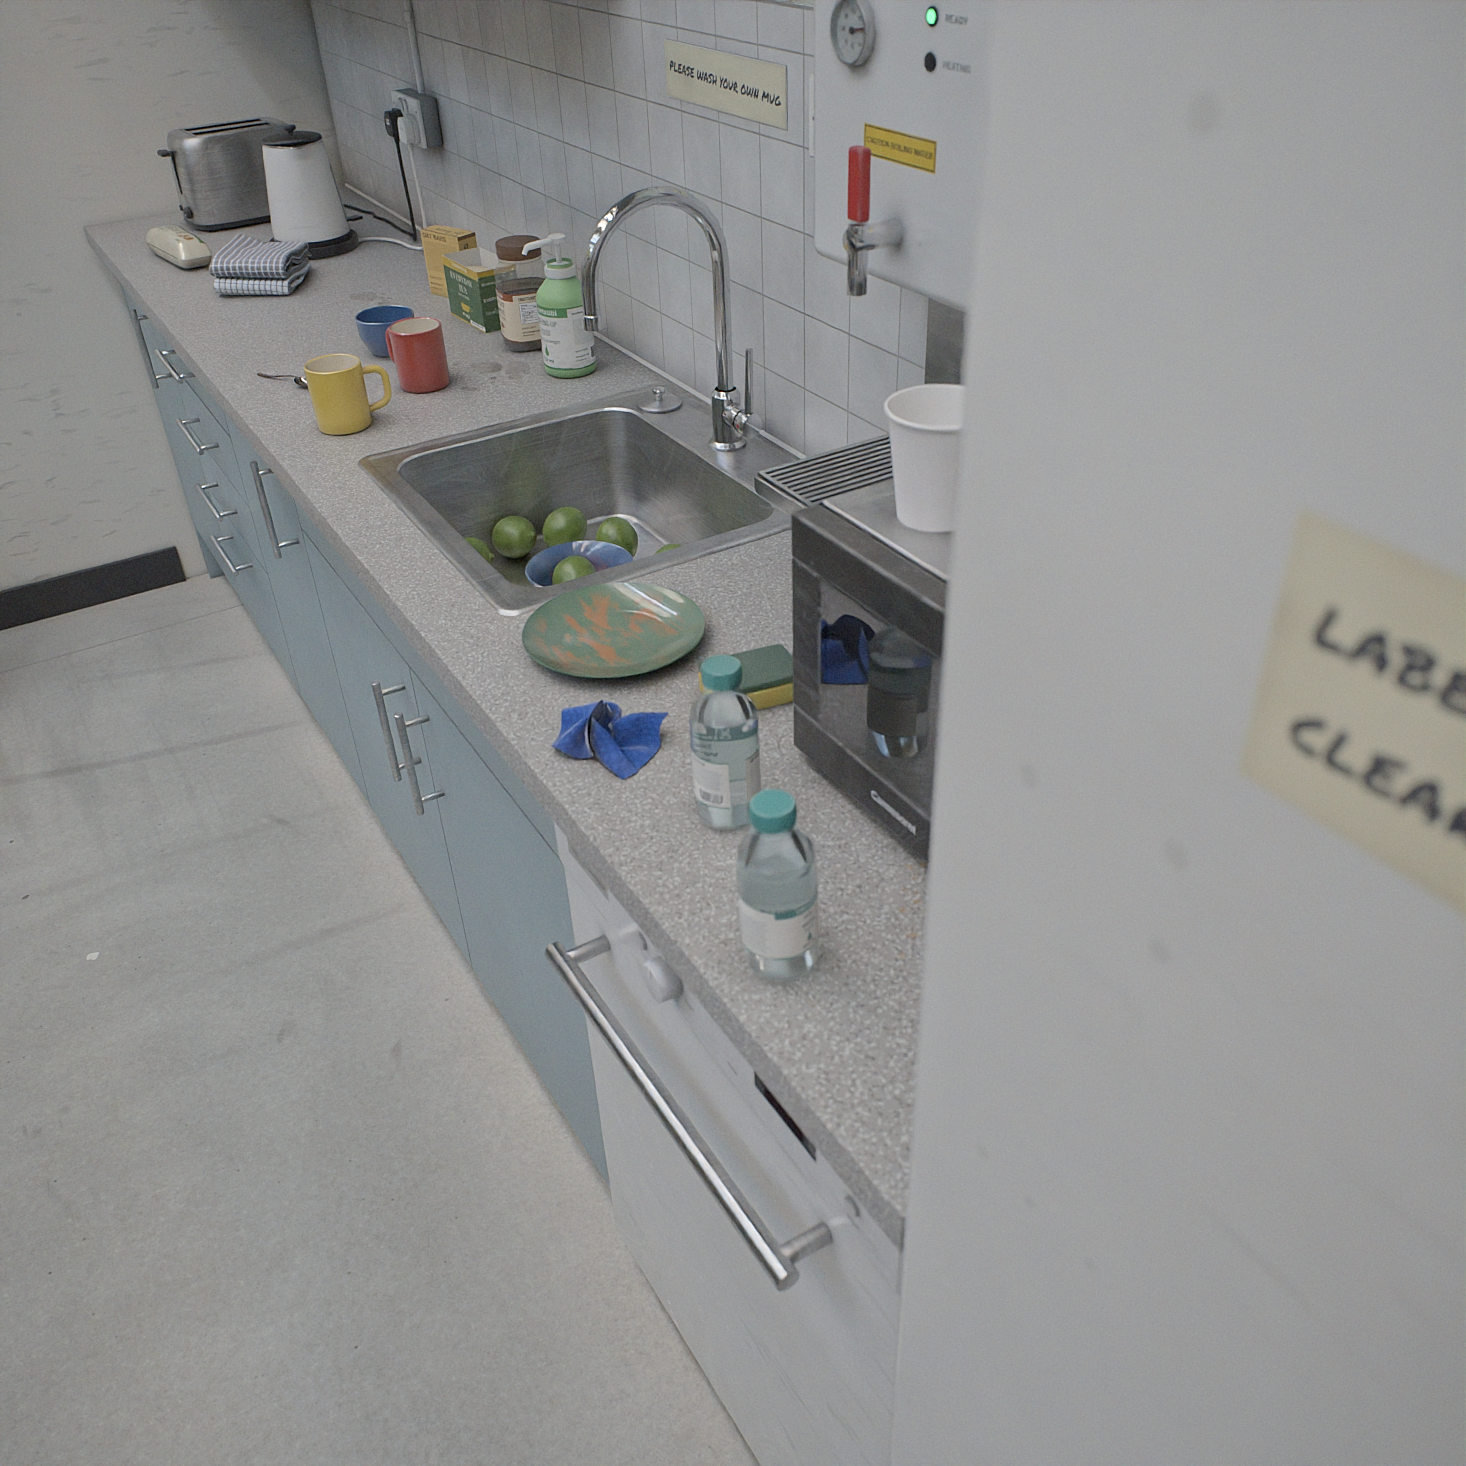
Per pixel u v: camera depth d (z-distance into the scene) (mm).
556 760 1265
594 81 1984
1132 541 418
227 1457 1639
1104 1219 565
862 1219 977
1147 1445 597
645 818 1188
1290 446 355
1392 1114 403
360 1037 2190
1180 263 367
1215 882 437
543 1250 1855
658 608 1478
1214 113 342
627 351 2189
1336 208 322
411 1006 2243
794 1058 956
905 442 1021
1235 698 402
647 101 1869
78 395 3184
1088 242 393
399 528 1688
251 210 2941
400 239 2828
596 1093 1643
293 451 1905
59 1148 2030
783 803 944
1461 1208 392
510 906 1715
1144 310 383
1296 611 370
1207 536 391
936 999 630
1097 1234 574
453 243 2394
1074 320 408
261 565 2646
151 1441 1659
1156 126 359
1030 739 498
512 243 2141
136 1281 1840
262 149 2900
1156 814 451
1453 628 330
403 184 2701
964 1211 680
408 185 2858
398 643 1775
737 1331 1398
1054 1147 581
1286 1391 495
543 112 2169
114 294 3119
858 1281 1038
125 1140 2037
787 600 1502
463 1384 1703
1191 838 439
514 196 2384
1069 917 514
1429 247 305
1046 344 422
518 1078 2107
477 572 1578
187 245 2658
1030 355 430
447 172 2632
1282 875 410
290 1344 1756
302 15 3044
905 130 1204
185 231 2710
